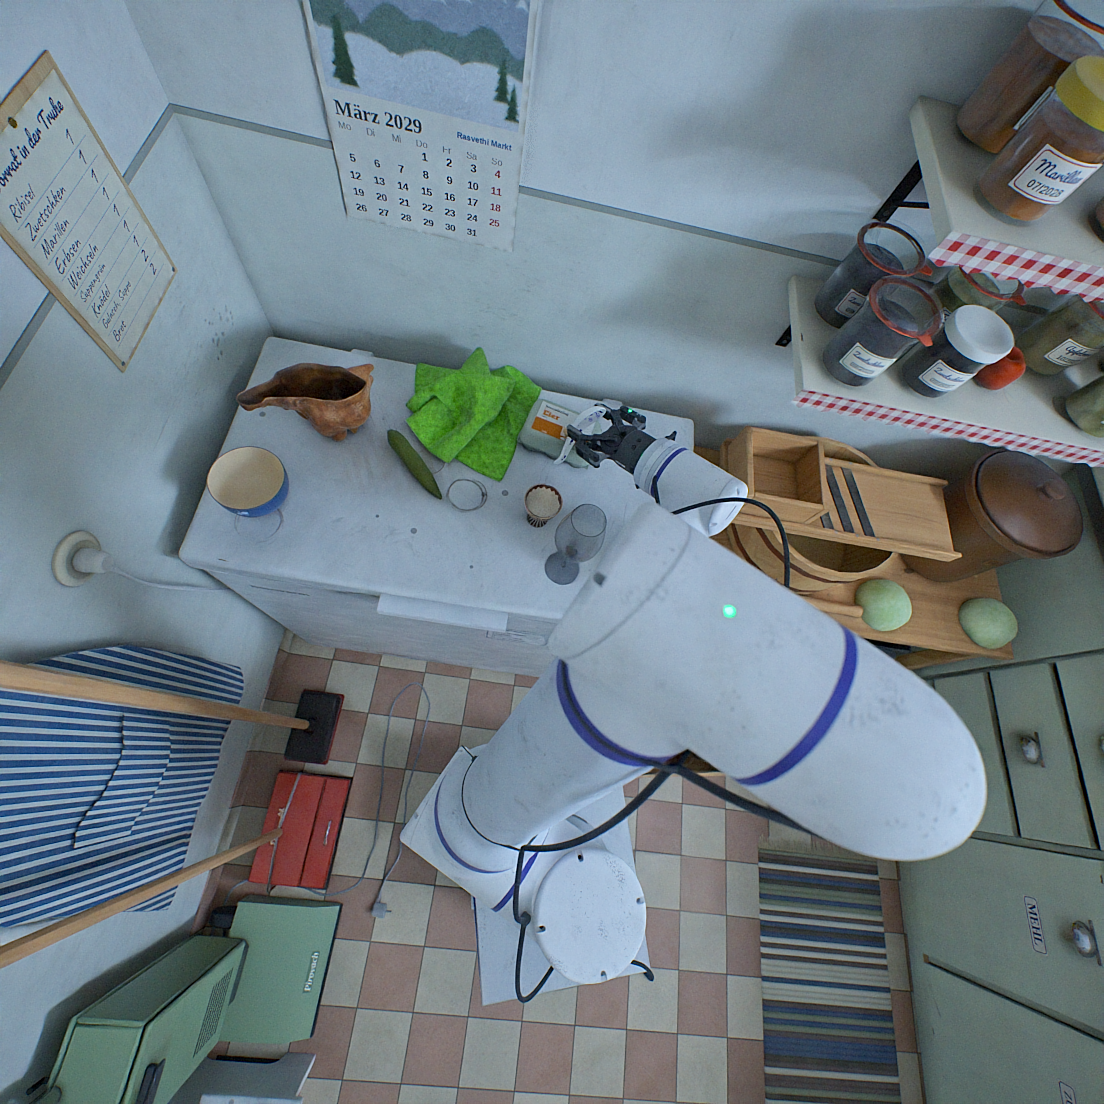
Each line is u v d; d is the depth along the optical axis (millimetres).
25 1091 853
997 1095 1295
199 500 1063
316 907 1409
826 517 1179
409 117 781
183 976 1042
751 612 288
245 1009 1306
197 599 1117
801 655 283
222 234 991
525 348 1197
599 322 1102
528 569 1010
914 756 273
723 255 929
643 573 288
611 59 693
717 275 967
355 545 975
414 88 745
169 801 1035
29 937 580
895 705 281
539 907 698
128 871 935
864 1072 1516
